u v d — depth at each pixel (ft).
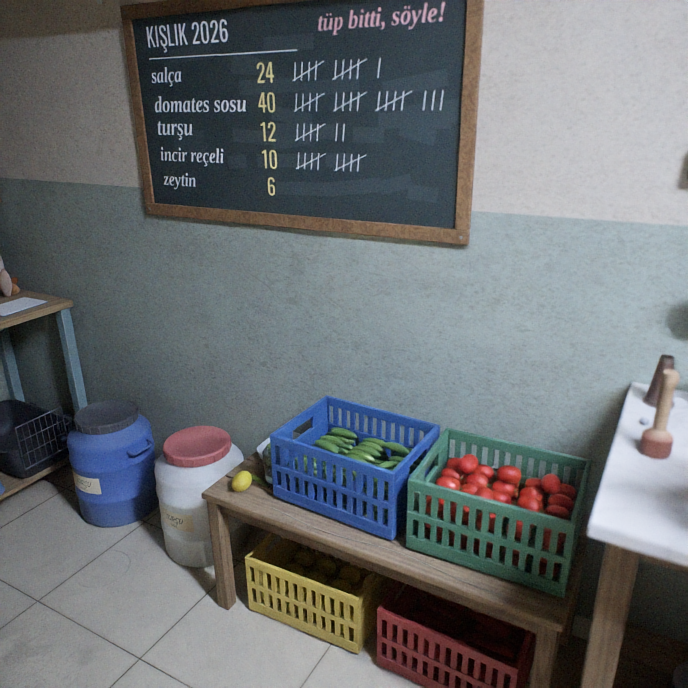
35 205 8.241
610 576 3.656
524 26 4.660
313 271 6.360
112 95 6.926
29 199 8.262
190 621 6.462
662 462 3.960
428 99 5.170
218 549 6.313
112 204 7.504
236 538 7.295
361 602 5.851
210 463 6.886
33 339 9.314
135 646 6.170
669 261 4.699
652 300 4.849
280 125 5.954
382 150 5.522
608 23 4.390
